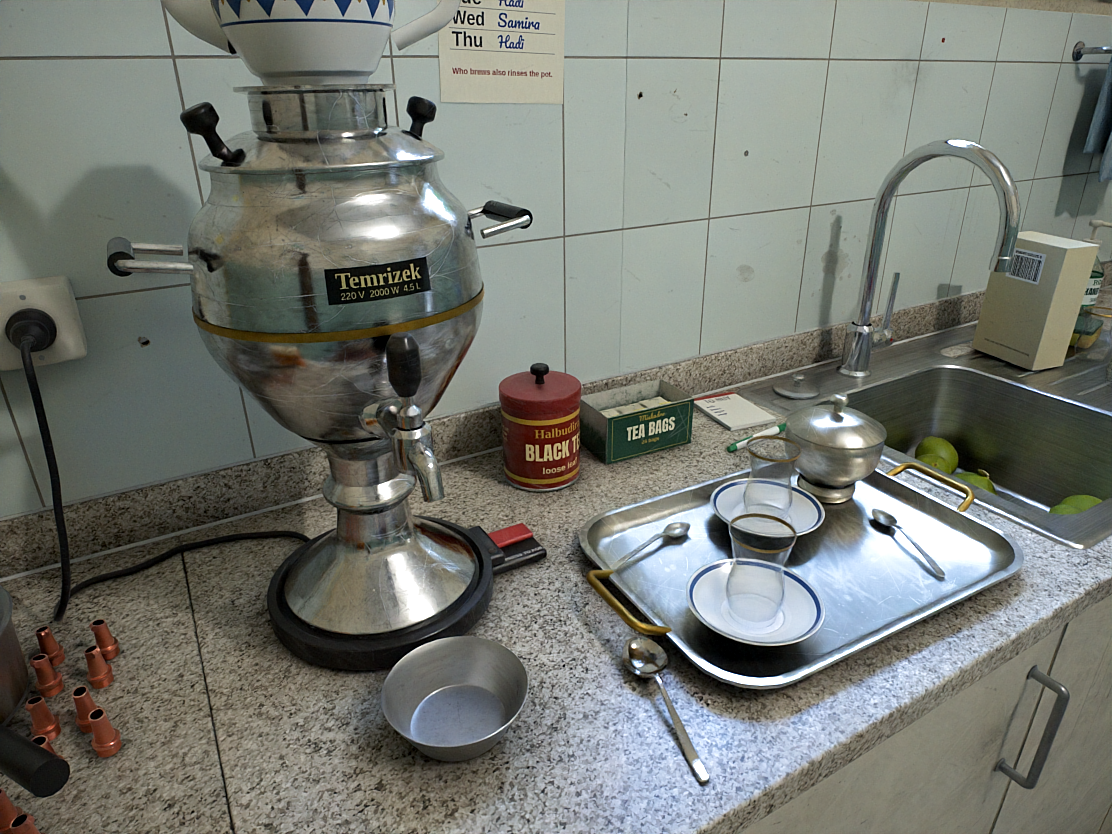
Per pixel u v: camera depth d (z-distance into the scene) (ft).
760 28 3.044
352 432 1.728
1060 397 3.489
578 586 2.233
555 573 2.295
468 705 1.798
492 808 1.545
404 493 1.978
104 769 1.646
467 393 2.962
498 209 1.950
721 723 1.741
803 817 1.847
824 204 3.604
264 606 2.169
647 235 3.132
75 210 2.086
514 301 2.920
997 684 2.212
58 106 1.982
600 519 2.463
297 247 1.446
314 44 1.449
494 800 1.562
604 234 3.020
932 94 3.715
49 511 2.311
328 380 1.560
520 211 1.869
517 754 1.670
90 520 2.376
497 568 2.263
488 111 2.591
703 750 1.671
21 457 2.239
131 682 1.893
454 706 1.796
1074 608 2.155
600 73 2.755
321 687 1.869
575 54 2.678
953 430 3.979
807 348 3.877
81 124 2.022
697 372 3.529
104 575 2.289
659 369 3.399
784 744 1.682
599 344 3.211
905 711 1.793
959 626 2.035
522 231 2.827
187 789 1.596
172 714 1.793
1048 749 2.328
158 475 2.466
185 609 2.161
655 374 3.396
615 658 1.948
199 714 1.792
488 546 2.289
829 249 3.737
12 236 2.033
